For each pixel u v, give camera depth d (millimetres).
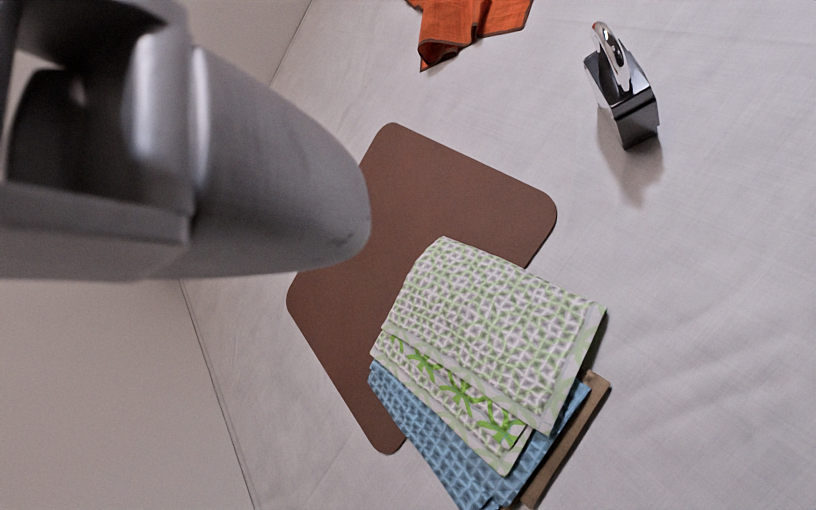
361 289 402
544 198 293
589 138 285
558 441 241
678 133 248
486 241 317
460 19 396
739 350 204
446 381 276
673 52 262
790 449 184
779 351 194
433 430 287
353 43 541
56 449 377
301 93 609
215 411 525
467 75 382
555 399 229
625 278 247
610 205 264
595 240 265
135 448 421
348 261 427
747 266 210
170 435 457
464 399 265
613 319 246
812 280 193
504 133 336
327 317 427
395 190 405
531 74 333
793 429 185
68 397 430
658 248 239
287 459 419
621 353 239
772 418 190
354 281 412
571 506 236
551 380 233
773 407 191
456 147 369
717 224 223
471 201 337
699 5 258
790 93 216
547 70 323
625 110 224
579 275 266
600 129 282
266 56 672
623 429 229
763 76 226
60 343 485
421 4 445
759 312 203
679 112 250
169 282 734
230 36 623
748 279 209
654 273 238
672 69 259
